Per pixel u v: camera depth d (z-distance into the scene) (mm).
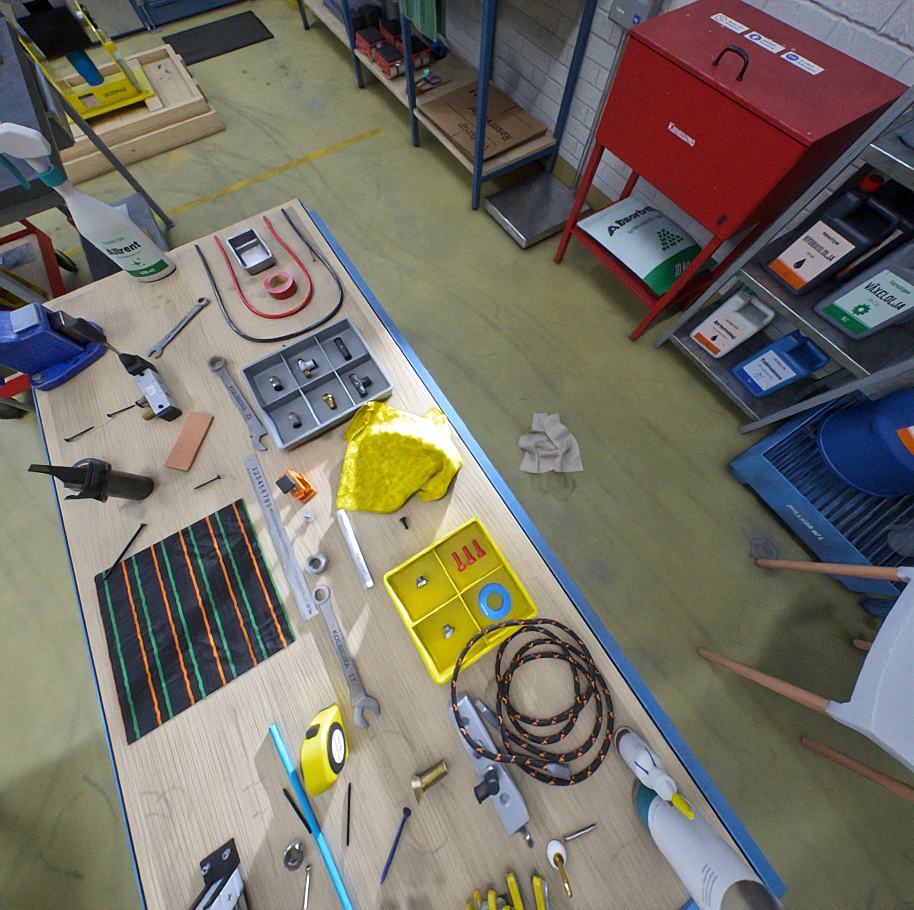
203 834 400
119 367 625
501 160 1834
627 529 1355
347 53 2595
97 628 477
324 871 387
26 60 1293
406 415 560
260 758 424
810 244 1021
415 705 439
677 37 987
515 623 436
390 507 515
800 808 1059
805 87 893
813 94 882
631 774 412
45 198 997
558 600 478
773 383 1318
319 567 485
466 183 2070
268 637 468
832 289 1126
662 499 1394
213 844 397
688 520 1363
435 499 520
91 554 512
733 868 287
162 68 2349
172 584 494
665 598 1268
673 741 454
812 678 1174
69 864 1045
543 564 495
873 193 907
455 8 2076
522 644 461
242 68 2551
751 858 413
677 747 451
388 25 2166
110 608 484
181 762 424
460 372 1617
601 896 376
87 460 544
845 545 1151
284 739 430
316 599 478
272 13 2827
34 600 1306
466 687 445
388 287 1802
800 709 1145
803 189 1090
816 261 1027
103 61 2621
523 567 494
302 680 451
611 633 1232
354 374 593
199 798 411
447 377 1609
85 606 487
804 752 1105
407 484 511
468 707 411
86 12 1884
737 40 976
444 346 1669
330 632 464
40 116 1063
